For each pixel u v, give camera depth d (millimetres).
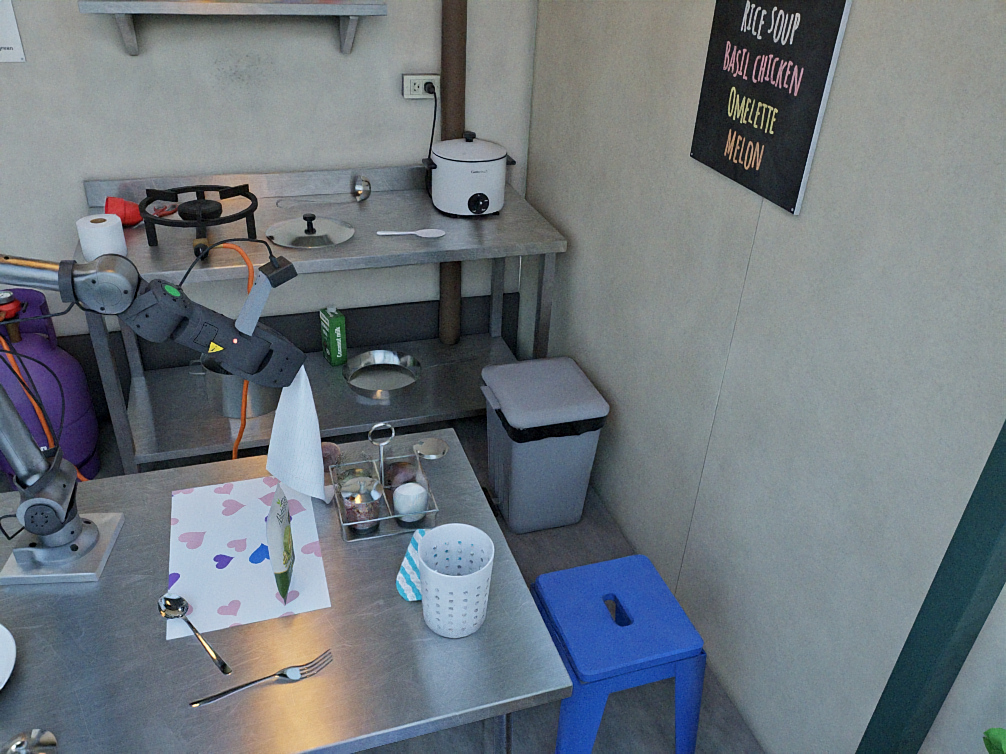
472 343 3103
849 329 1437
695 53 1795
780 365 1640
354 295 2966
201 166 2571
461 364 2961
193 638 1171
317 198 2675
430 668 1144
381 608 1236
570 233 2604
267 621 1204
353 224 2483
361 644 1175
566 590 1678
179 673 1118
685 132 1874
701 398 1951
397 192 2767
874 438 1411
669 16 1879
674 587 2208
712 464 1939
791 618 1709
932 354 1267
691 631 1598
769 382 1682
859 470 1456
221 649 1156
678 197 1939
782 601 1733
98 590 1241
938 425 1273
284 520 1179
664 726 1920
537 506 2429
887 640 1441
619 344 2354
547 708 1948
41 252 2552
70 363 2449
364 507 1349
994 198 1130
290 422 1341
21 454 1179
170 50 2379
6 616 1189
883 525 1416
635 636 1581
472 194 2527
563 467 2370
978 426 1202
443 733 1877
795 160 1501
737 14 1614
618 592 1680
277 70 2497
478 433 2931
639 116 2074
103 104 2396
